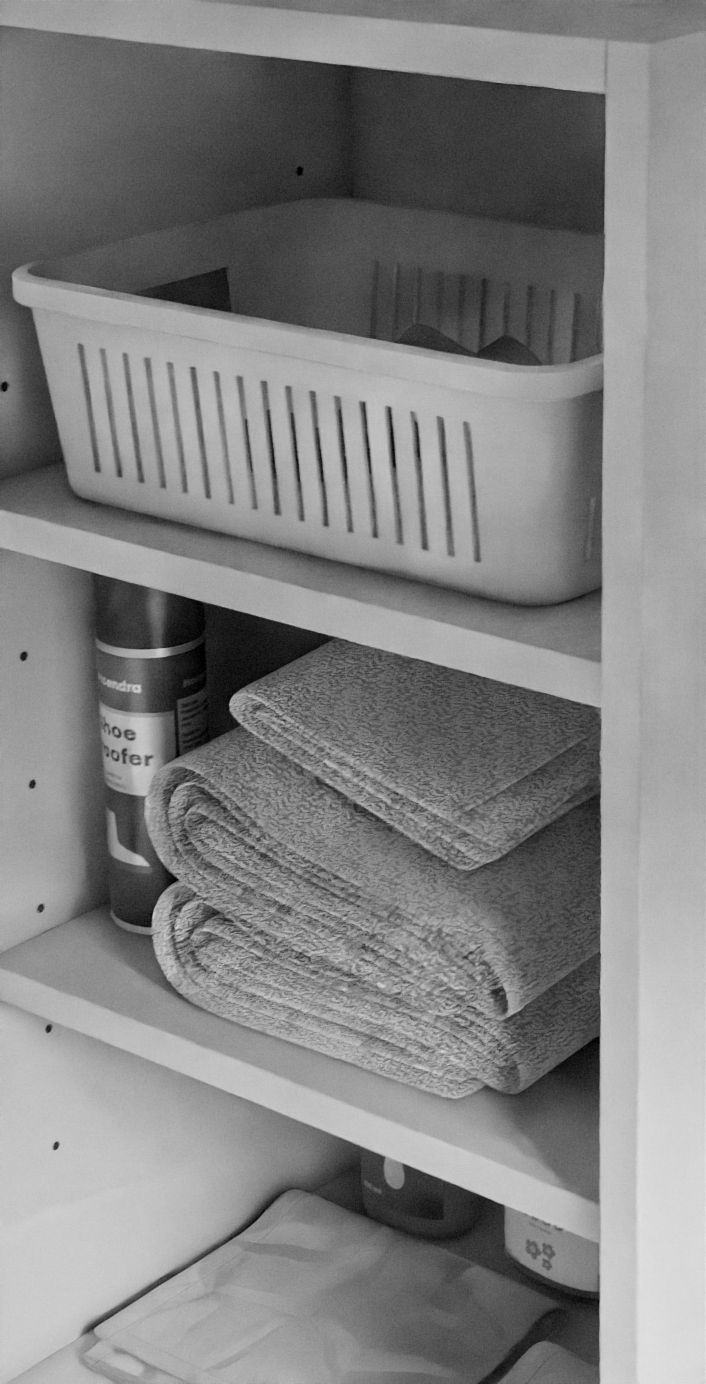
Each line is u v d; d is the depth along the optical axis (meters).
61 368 1.253
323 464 1.171
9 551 1.327
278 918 1.270
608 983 1.101
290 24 1.068
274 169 1.408
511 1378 1.416
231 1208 1.557
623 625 1.046
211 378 1.194
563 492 1.110
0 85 1.265
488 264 1.332
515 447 1.101
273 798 1.264
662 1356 1.163
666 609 1.050
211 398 1.199
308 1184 1.605
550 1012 1.229
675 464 1.034
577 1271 1.486
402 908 1.207
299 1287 1.503
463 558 1.140
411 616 1.129
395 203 1.441
